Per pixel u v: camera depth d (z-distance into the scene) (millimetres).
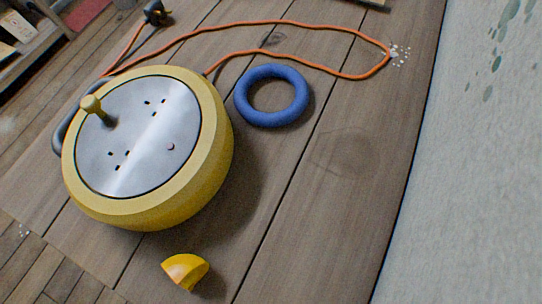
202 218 346
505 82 186
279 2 516
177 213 302
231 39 477
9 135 1484
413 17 484
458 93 279
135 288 313
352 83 422
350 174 360
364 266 312
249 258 323
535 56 161
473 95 237
